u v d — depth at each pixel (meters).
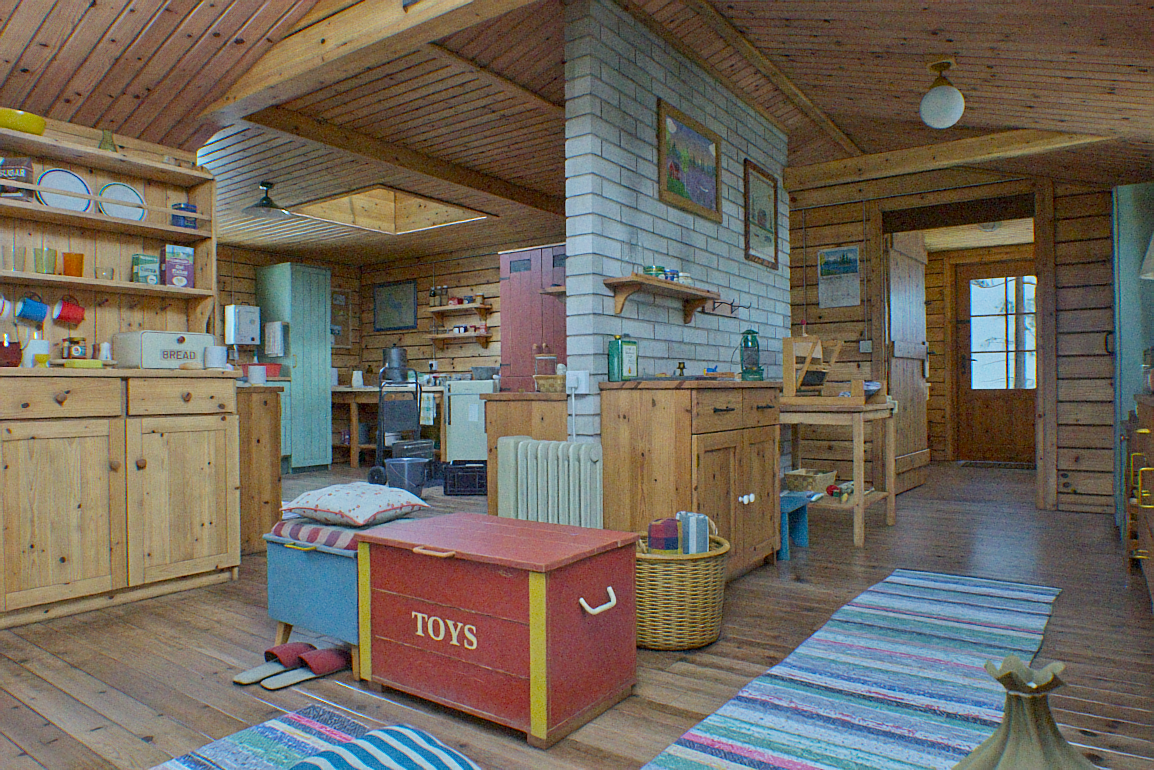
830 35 3.158
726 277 3.776
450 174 4.543
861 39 3.105
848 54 3.320
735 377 2.928
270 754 1.567
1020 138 3.739
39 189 2.597
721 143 3.698
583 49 2.808
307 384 7.079
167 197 3.167
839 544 3.666
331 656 2.043
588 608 1.686
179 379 2.843
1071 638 2.238
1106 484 4.387
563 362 6.003
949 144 3.932
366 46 2.426
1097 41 2.561
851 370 5.258
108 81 2.699
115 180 2.993
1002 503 4.846
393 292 7.982
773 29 3.238
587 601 1.720
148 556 2.743
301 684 1.963
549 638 1.603
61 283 2.718
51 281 2.664
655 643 2.202
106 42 2.513
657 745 1.617
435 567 1.777
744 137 3.990
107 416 2.646
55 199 2.793
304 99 3.507
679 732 1.678
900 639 2.257
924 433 5.859
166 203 3.165
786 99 4.148
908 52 3.119
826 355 5.359
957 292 7.589
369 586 1.912
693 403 2.604
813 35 3.201
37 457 2.449
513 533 1.908
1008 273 7.318
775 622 2.462
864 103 4.004
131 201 3.034
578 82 2.822
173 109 2.952
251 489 3.550
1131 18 2.337
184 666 2.086
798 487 4.121
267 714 1.777
